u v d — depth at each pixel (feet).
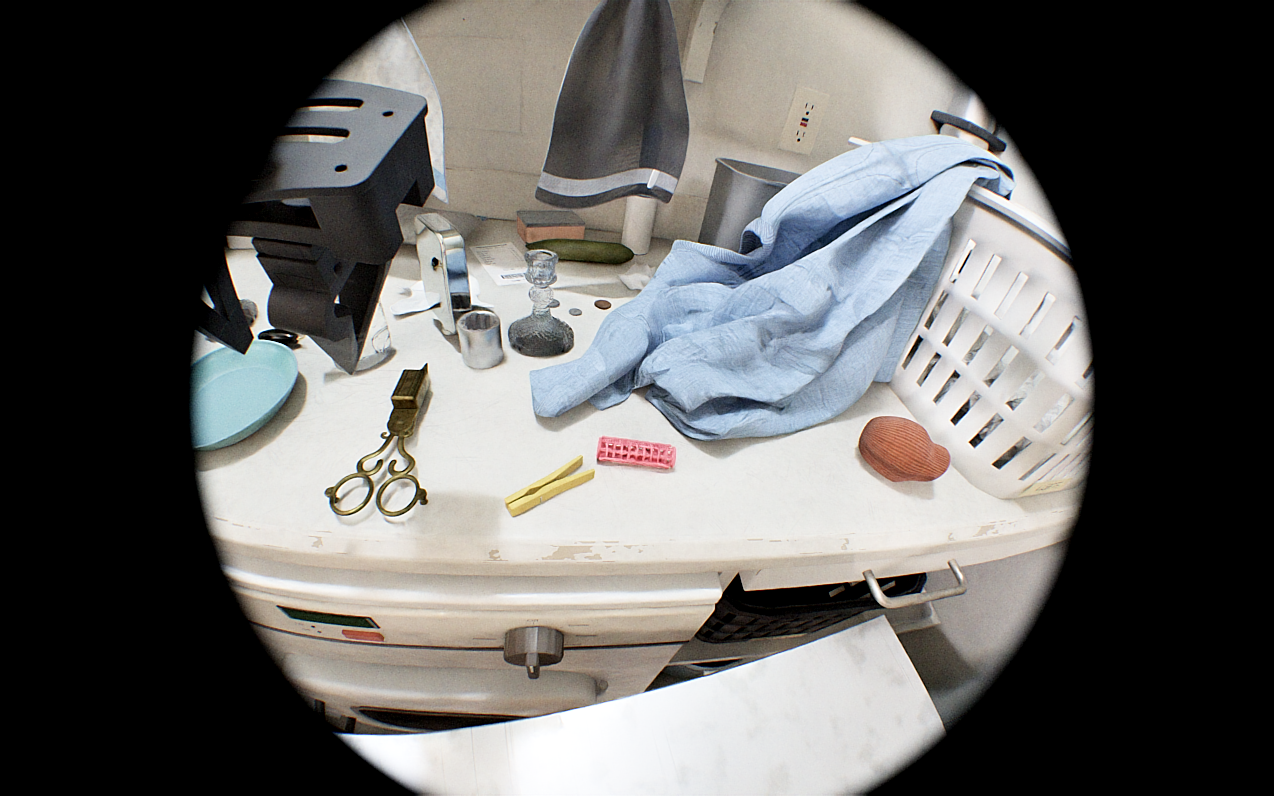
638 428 1.237
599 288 1.915
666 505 1.039
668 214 2.504
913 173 1.117
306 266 0.305
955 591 1.179
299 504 0.849
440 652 1.233
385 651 1.213
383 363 1.266
